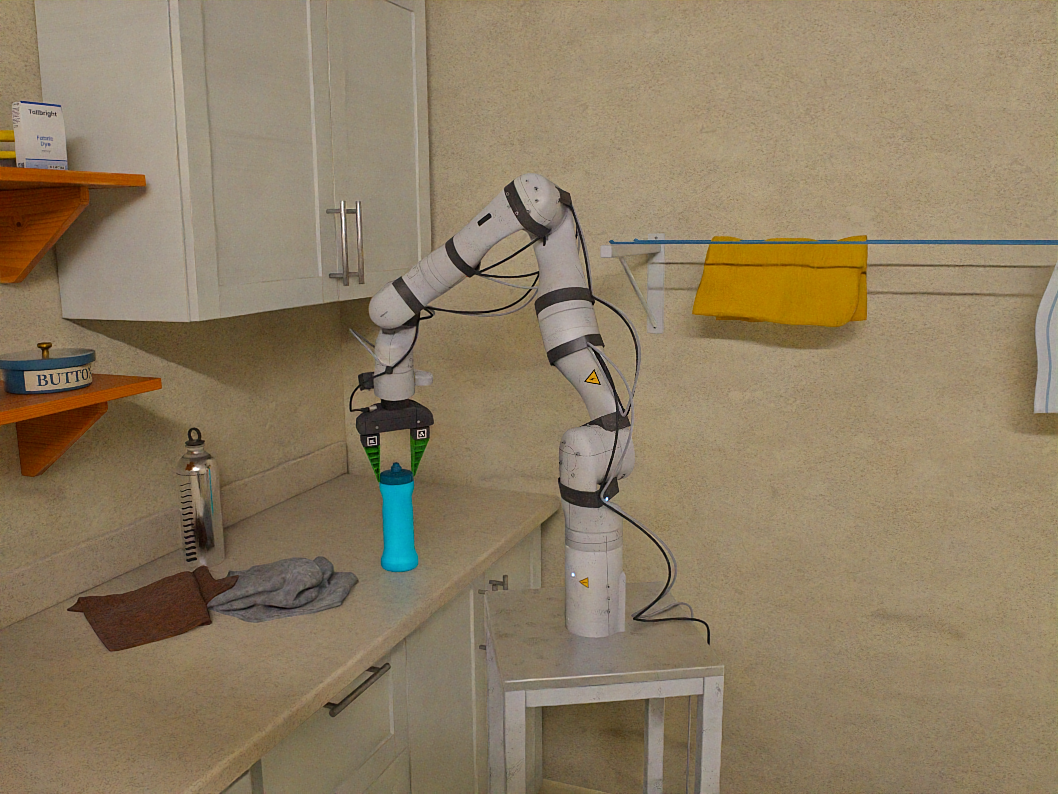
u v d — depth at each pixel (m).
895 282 1.923
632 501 2.232
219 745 1.173
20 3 1.500
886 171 1.892
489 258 2.263
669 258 2.095
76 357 1.390
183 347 1.912
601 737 2.377
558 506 2.265
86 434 1.688
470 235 1.509
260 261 1.656
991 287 1.855
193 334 1.938
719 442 2.125
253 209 1.629
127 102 1.482
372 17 1.952
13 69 1.498
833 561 2.073
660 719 1.680
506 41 2.150
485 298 2.285
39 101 1.549
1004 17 1.762
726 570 2.172
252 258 1.635
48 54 1.528
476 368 2.328
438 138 2.258
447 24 2.198
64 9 1.499
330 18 1.796
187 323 1.919
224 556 1.831
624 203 2.112
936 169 1.856
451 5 2.186
